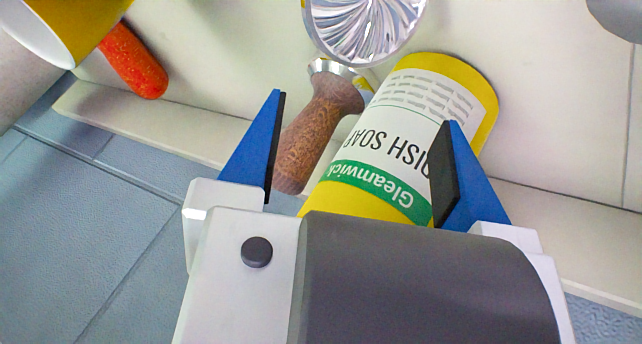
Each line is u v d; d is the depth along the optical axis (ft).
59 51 1.051
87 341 1.412
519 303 0.231
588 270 0.926
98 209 1.795
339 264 0.228
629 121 0.793
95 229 1.727
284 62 1.235
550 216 1.023
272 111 0.481
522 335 0.221
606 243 0.944
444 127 0.519
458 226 0.454
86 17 0.911
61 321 1.507
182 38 1.439
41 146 2.292
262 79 1.376
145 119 1.934
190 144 1.705
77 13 0.891
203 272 0.288
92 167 1.992
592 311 0.937
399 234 0.259
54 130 2.341
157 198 1.695
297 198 1.431
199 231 0.383
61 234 1.791
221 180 0.407
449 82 0.852
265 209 1.455
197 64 1.531
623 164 0.879
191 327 0.266
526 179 1.079
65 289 1.593
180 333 0.264
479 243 0.268
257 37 1.208
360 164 0.794
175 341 0.263
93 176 1.947
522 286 0.239
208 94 1.684
